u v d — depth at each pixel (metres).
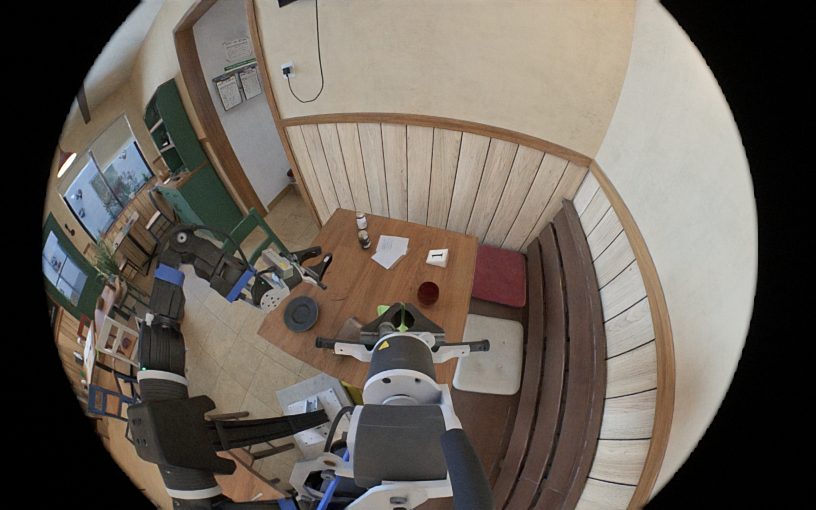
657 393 0.120
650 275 0.267
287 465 0.704
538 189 0.825
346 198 1.312
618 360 0.304
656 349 0.182
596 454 0.181
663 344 0.166
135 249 1.568
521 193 0.879
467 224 1.162
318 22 0.479
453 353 0.181
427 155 0.905
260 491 0.237
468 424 0.632
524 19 0.318
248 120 1.486
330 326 0.643
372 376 0.128
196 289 1.507
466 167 0.887
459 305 0.678
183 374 0.177
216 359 1.113
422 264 0.788
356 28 0.499
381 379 0.121
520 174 0.808
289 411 0.632
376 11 0.430
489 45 0.449
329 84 0.727
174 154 1.338
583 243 0.611
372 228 0.912
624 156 0.395
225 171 1.466
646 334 0.239
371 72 0.652
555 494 0.168
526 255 1.128
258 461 0.673
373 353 0.164
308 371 1.149
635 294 0.321
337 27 0.499
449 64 0.555
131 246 1.480
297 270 0.442
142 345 0.124
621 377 0.265
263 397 0.997
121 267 1.127
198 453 0.092
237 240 0.833
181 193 1.199
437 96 0.672
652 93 0.176
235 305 1.430
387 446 0.068
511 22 0.347
